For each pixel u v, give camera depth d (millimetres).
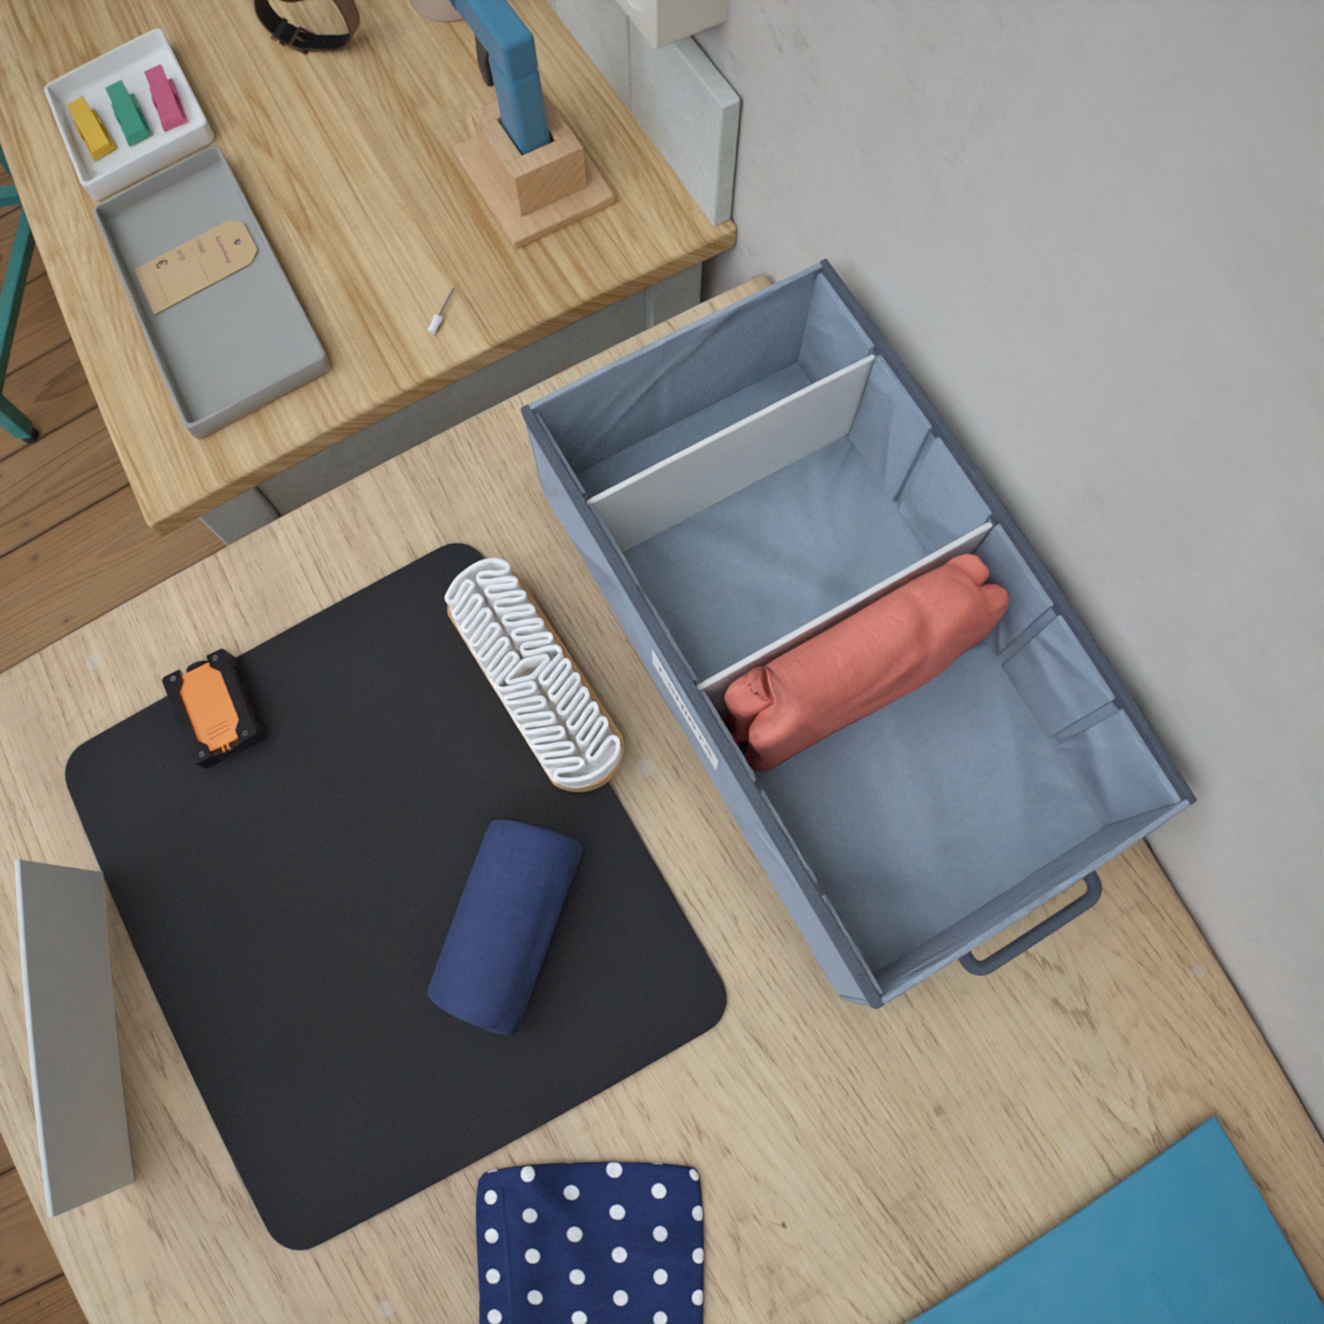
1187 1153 580
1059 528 567
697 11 584
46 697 662
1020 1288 562
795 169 628
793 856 528
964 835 636
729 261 801
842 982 571
